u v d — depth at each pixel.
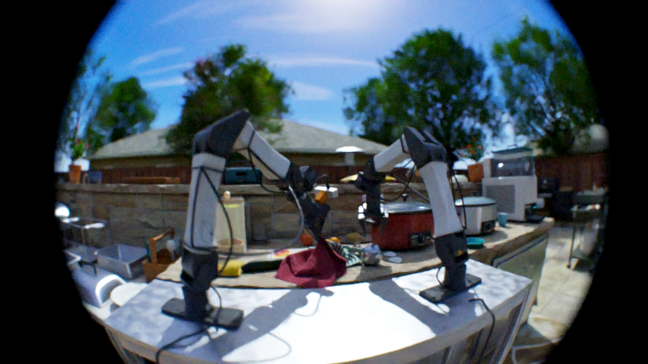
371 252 0.753
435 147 0.574
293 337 0.338
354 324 0.386
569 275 1.335
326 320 0.404
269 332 0.347
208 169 0.392
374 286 0.570
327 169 6.897
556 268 1.679
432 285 0.532
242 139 0.469
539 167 4.780
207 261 0.376
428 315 0.386
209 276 0.365
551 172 4.299
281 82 23.417
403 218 0.912
